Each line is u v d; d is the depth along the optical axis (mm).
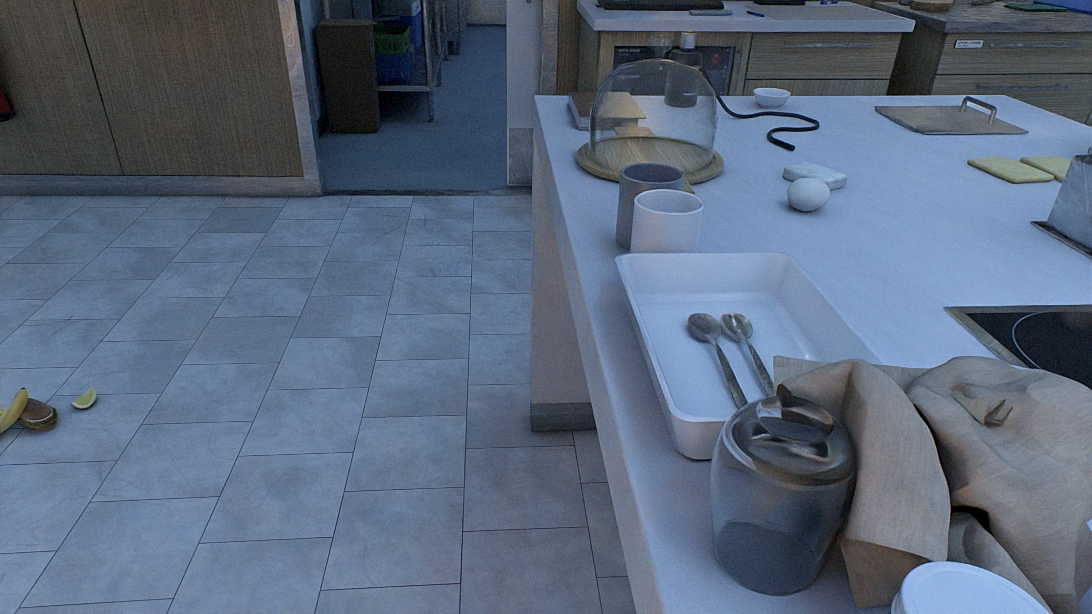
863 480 434
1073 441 441
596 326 779
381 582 1612
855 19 2858
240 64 3318
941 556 402
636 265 813
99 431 2039
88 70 3290
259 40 3275
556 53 3383
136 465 1923
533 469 1938
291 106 3422
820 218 1062
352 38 4333
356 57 4387
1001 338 771
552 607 1565
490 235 3274
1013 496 421
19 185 3517
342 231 3272
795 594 484
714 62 2954
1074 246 982
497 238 3247
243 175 3564
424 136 4590
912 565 426
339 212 3465
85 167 3496
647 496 559
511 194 3724
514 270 2971
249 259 3001
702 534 527
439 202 3611
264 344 2443
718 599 479
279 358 2372
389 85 4743
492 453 1990
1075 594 432
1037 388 464
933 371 505
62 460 1936
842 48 2902
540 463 1959
